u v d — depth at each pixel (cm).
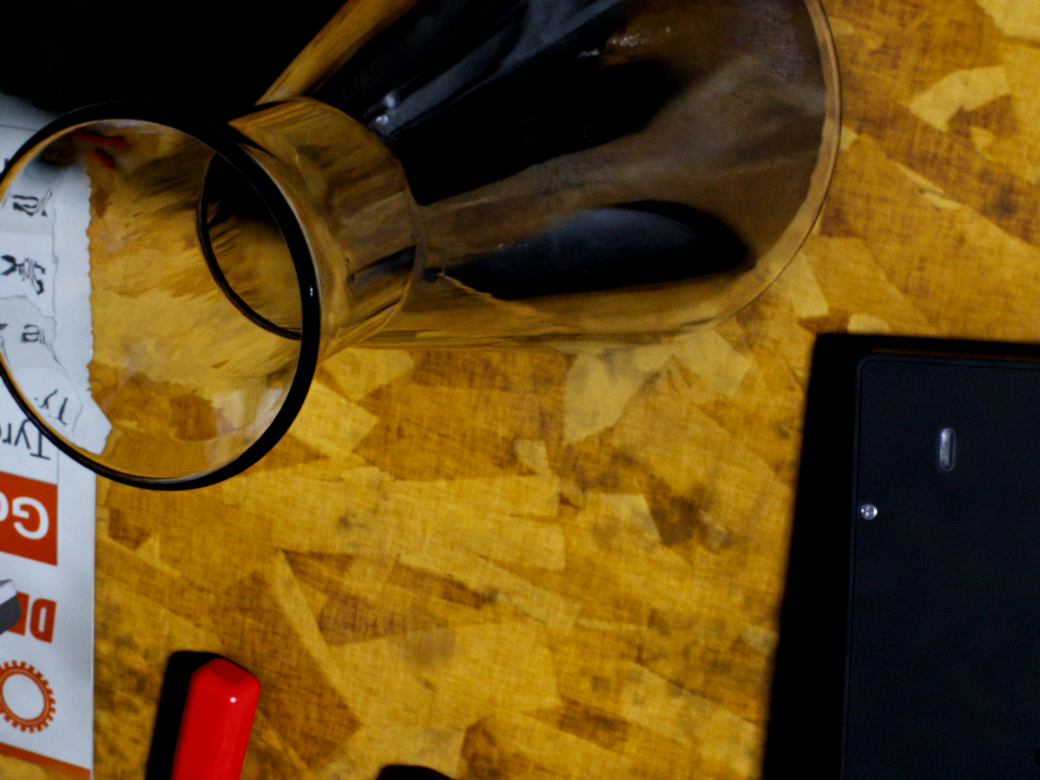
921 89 43.1
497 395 48.4
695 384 46.6
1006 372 42.6
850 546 44.3
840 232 44.5
